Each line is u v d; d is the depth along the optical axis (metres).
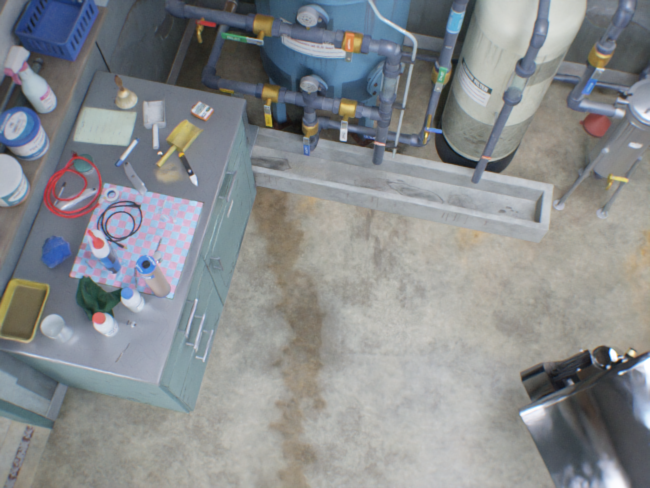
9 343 2.405
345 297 3.370
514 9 2.583
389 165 3.515
